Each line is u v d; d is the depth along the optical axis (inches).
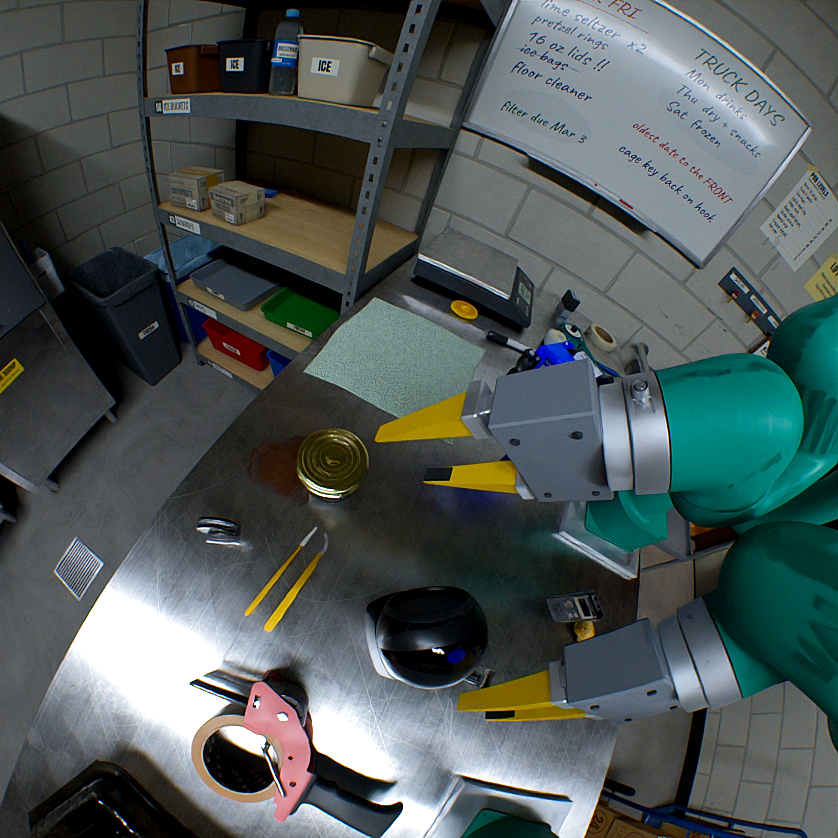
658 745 33.88
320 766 7.97
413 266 31.22
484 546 16.27
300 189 39.13
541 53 17.11
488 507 17.74
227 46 13.29
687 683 3.96
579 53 15.72
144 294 36.88
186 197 27.69
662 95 15.40
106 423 41.96
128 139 32.20
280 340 40.27
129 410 45.05
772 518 8.29
